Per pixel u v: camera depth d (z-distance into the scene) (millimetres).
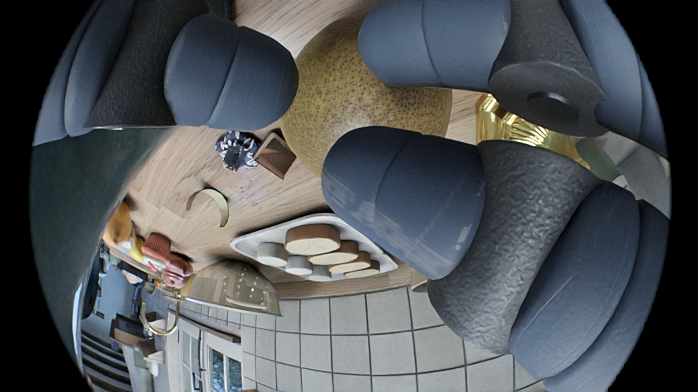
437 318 336
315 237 232
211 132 128
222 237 283
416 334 337
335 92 52
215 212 221
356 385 320
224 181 176
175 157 141
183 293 495
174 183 169
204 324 682
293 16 73
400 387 281
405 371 300
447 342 297
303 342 437
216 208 214
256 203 209
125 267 675
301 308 499
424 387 260
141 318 828
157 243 266
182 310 849
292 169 170
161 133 62
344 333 409
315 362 391
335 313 448
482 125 126
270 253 277
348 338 397
